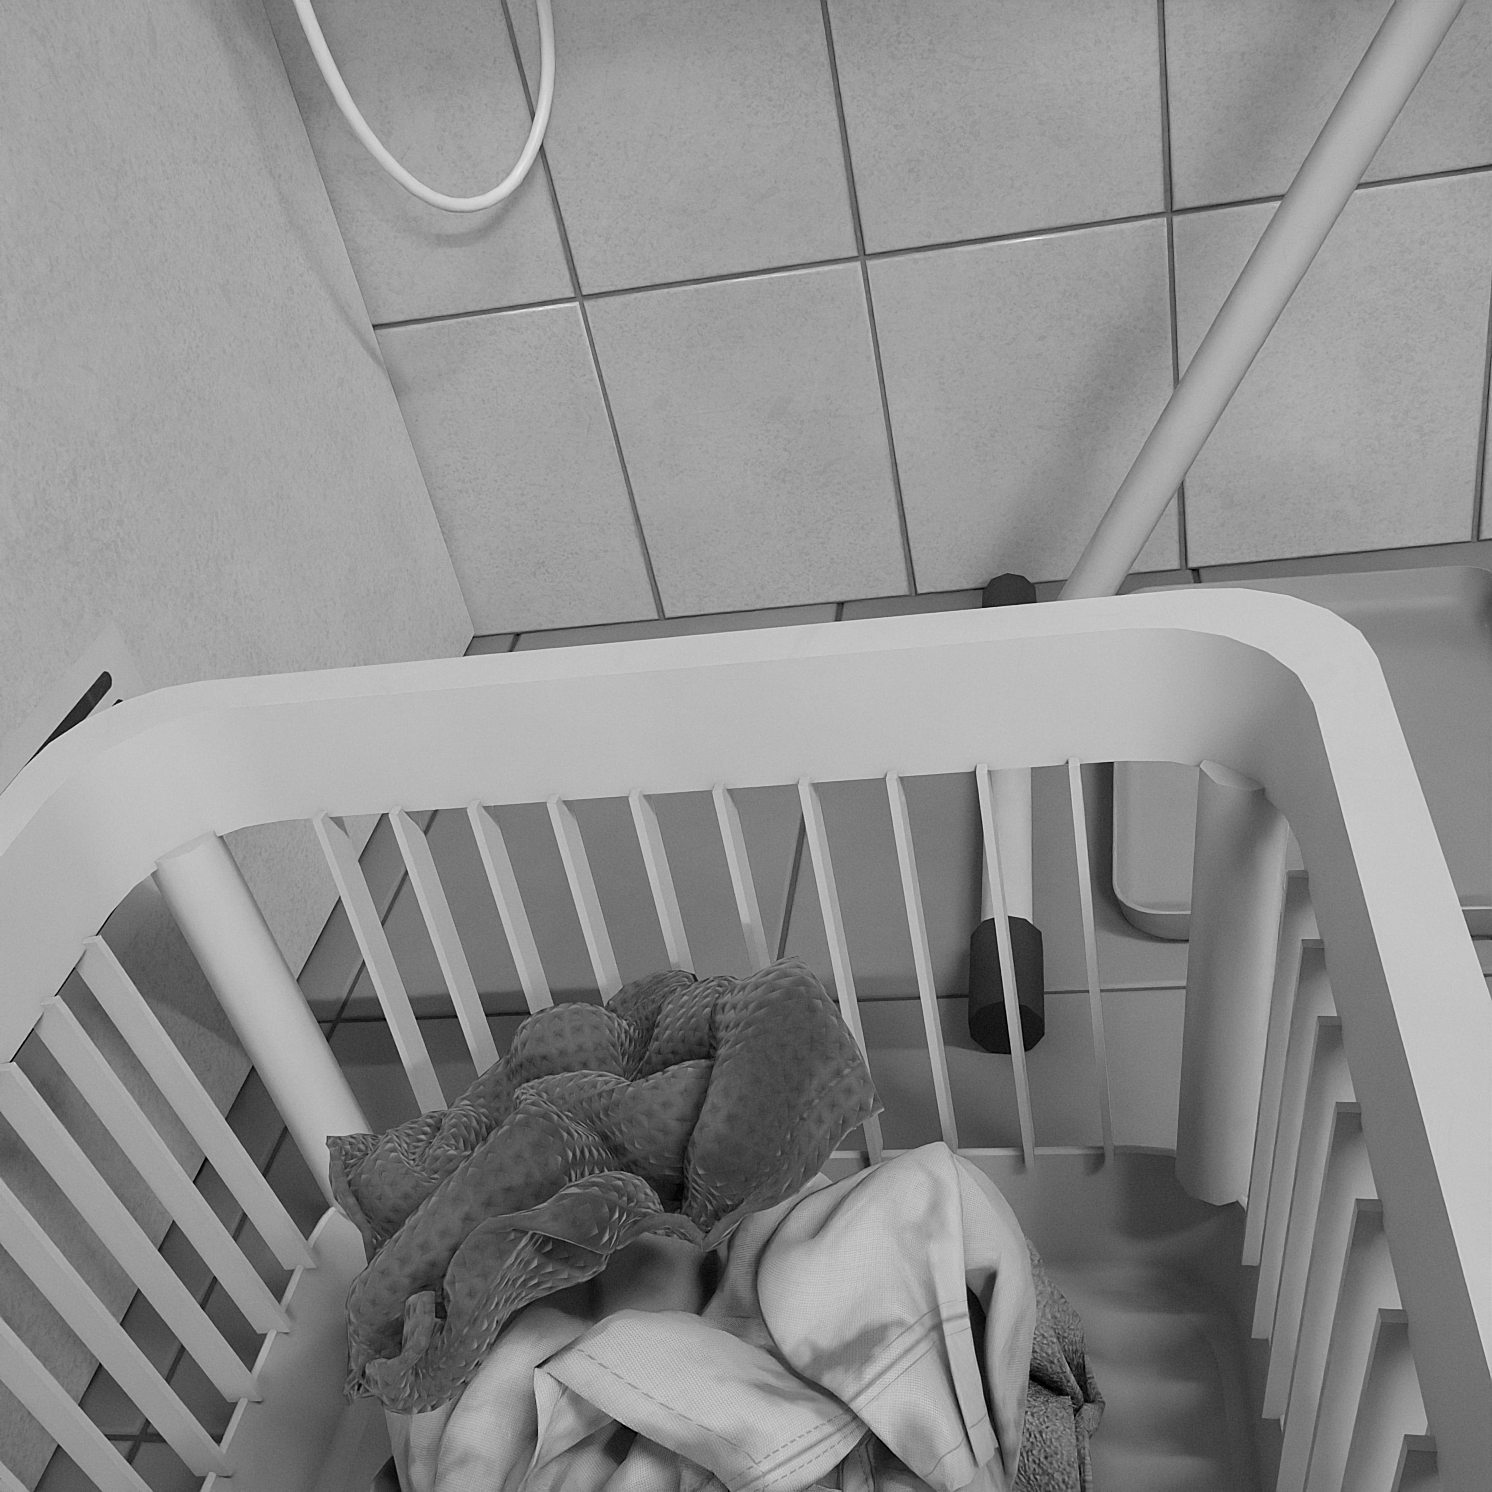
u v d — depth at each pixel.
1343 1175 0.334
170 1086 0.486
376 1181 0.409
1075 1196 0.520
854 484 0.894
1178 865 0.697
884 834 0.758
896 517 0.903
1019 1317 0.415
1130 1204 0.518
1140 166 0.773
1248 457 0.853
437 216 0.836
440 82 0.795
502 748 0.463
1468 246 0.775
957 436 0.869
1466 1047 0.283
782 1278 0.392
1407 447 0.838
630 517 0.926
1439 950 0.303
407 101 0.803
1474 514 0.857
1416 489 0.851
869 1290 0.392
